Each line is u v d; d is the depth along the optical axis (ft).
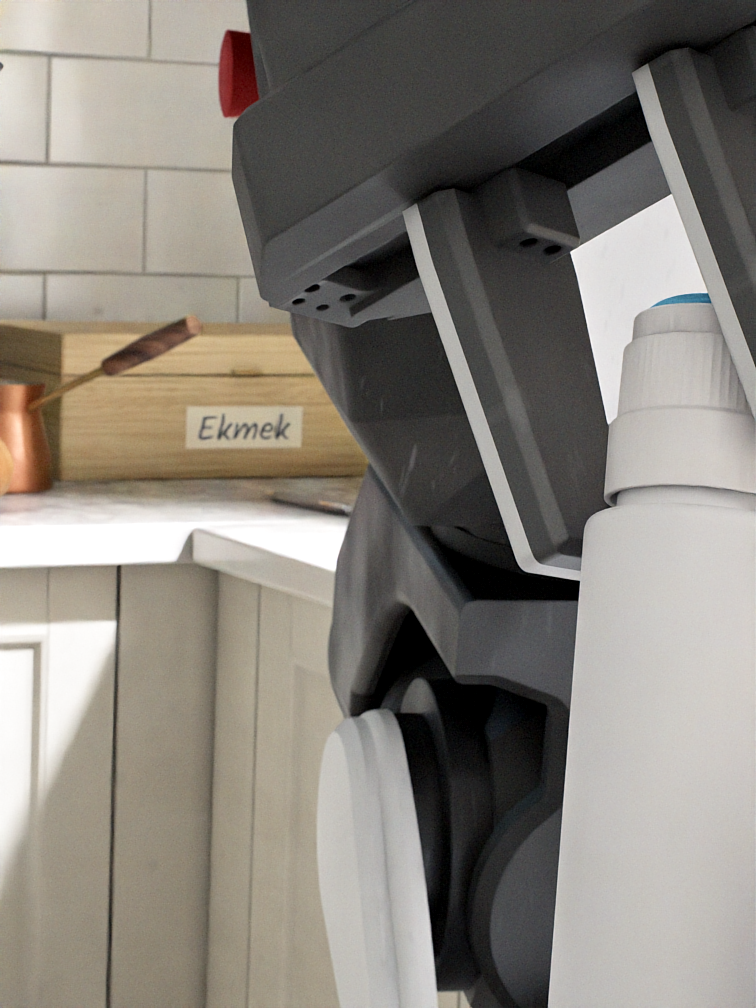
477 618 2.957
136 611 7.129
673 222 2.780
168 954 7.281
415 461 2.920
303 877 6.841
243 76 3.349
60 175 8.909
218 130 9.132
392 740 3.187
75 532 6.889
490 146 1.415
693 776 1.299
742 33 1.361
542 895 3.062
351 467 8.331
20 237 8.872
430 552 3.126
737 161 1.345
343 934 3.190
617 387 2.818
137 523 6.988
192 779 7.254
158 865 7.239
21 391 7.537
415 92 1.403
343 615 3.631
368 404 2.914
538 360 1.434
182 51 9.044
